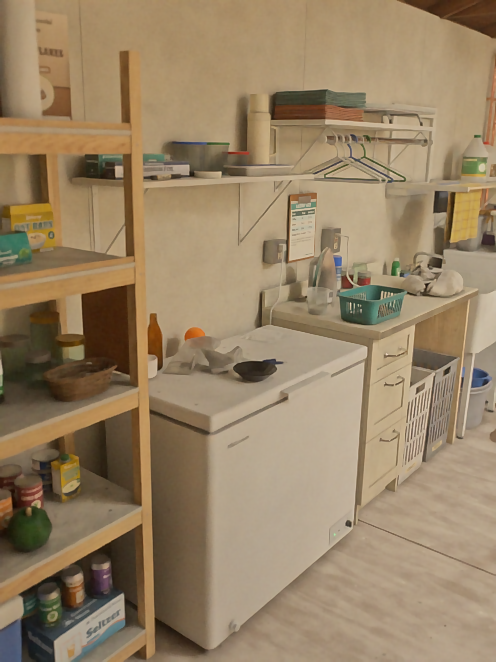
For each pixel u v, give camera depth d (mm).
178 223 2472
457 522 2923
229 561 2101
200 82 2427
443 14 3837
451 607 2382
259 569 2256
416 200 4066
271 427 2150
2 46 1460
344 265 3513
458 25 3855
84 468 2327
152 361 2156
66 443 2163
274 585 2358
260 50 2658
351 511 2750
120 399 1816
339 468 2595
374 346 2659
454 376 3550
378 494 3146
